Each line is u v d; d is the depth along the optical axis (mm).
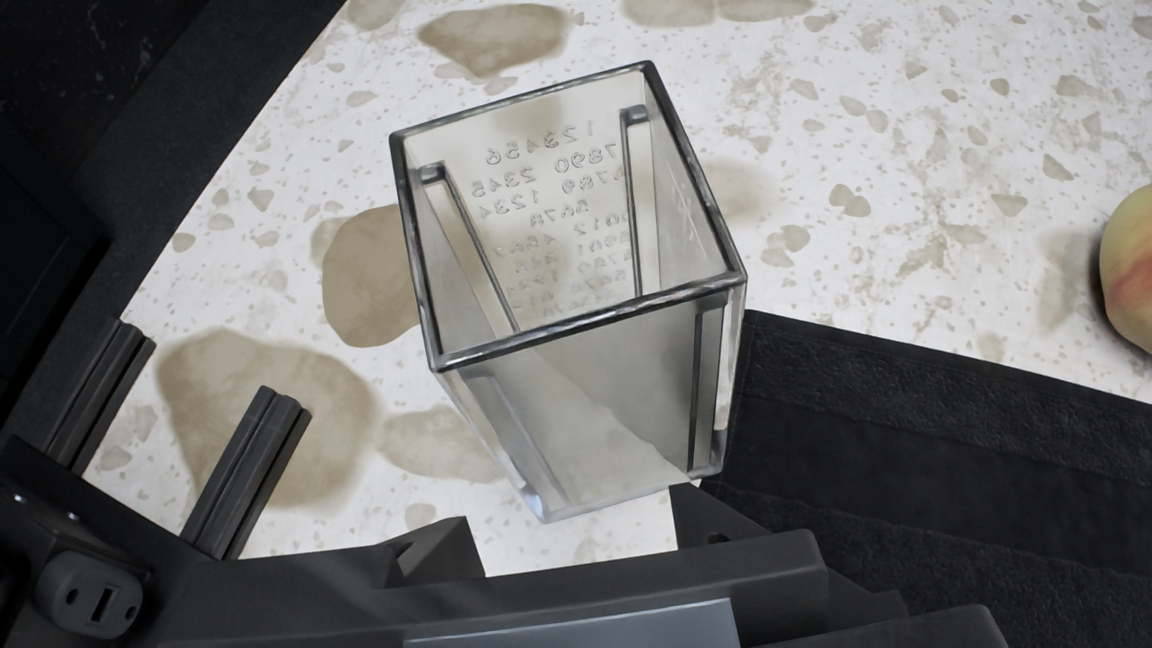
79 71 1419
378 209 391
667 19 437
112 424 349
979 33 424
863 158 388
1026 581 291
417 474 331
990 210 371
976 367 332
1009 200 373
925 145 390
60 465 314
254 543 322
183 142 1500
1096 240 361
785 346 342
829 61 417
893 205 375
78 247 1260
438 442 337
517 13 446
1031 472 310
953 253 362
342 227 388
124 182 1468
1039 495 306
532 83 421
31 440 1236
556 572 97
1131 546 292
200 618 99
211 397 352
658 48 427
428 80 427
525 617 93
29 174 1108
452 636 94
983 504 306
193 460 339
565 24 439
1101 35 422
